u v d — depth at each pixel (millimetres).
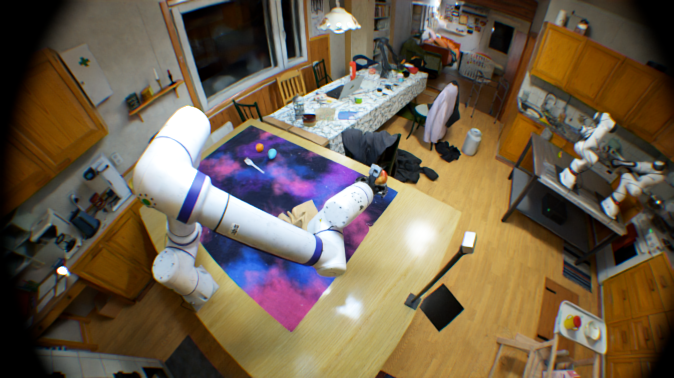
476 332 1435
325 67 3005
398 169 2543
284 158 1485
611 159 1186
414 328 1520
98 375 541
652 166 811
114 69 931
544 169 1550
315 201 1249
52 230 683
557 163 1625
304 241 615
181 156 401
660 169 747
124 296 1265
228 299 881
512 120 2359
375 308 882
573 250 1790
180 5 1090
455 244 1987
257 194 1284
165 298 1551
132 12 816
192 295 782
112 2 669
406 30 4318
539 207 1952
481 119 3536
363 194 762
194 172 417
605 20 995
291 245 584
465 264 1848
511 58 2898
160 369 1060
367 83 2439
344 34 3154
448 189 2430
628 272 1067
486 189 2433
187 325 1427
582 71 1375
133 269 1337
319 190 1300
